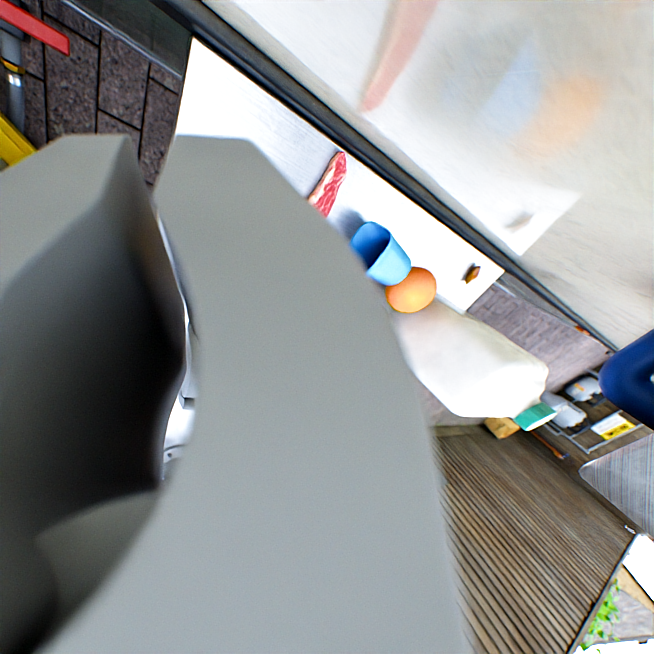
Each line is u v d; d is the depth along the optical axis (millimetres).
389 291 464
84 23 549
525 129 137
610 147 117
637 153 112
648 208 143
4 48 491
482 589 1779
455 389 444
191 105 251
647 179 123
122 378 62
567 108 110
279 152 299
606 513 3540
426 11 103
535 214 236
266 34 193
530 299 1258
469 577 1809
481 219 355
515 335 2212
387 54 140
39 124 624
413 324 508
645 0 66
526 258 433
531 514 2733
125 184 50
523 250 392
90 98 621
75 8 495
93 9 443
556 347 2704
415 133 213
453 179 267
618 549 2966
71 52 569
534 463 3741
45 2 519
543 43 90
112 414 61
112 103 636
